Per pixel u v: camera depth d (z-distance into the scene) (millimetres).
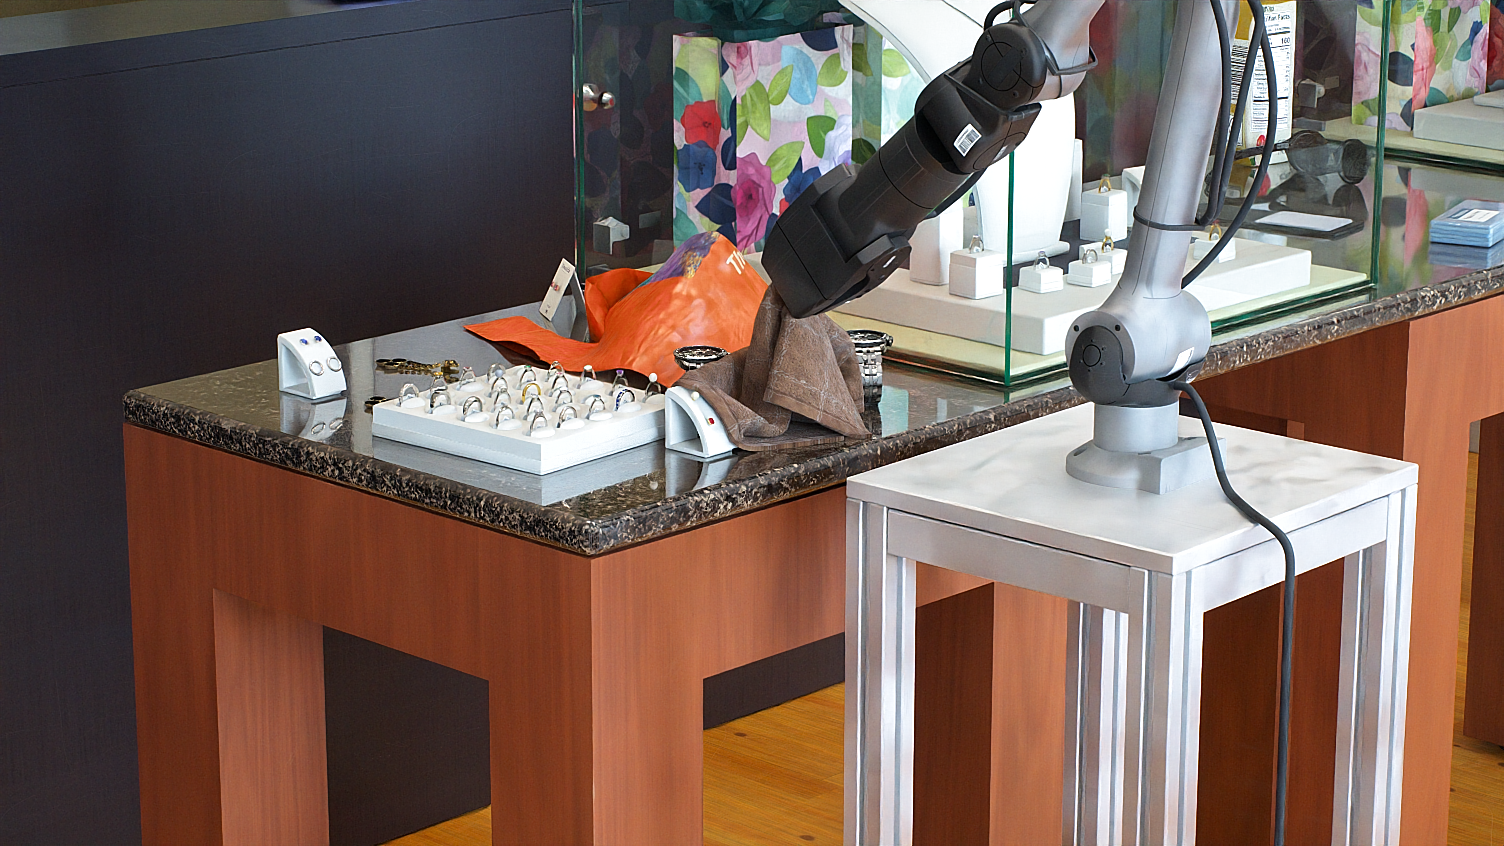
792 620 2885
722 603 2819
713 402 2874
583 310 3373
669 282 3127
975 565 2639
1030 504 2635
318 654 3153
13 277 3956
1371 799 2790
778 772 4786
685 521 2767
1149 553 2524
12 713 4063
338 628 2937
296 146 4218
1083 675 2969
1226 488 2650
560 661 2747
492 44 4418
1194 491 2670
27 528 4032
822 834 4565
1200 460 2694
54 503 4053
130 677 4179
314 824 3186
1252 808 4356
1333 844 2823
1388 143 4201
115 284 4060
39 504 4038
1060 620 3151
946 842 3170
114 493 4113
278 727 3134
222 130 4133
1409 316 3478
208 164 4127
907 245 2835
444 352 3226
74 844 4163
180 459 3049
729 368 2960
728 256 3138
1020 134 2743
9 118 3914
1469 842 4542
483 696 4612
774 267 2890
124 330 4081
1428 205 3899
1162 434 2691
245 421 2985
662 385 3106
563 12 4496
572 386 2992
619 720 2756
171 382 3116
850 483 2705
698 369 2934
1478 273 3565
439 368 3167
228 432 2988
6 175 3925
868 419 2994
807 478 2863
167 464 3063
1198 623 2548
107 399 4081
